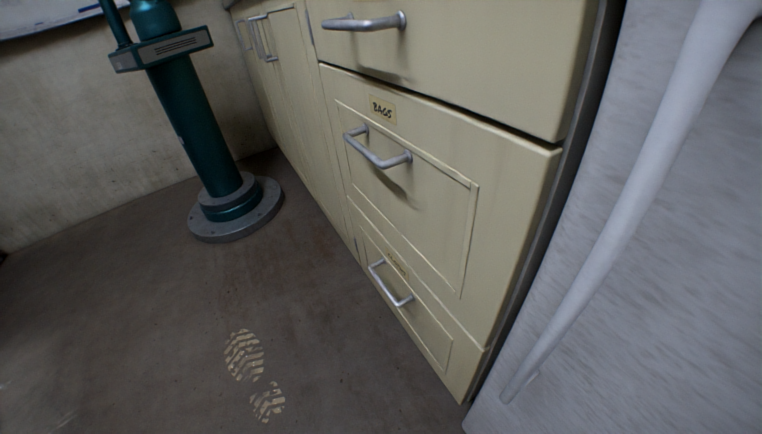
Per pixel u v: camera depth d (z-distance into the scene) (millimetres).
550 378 242
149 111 1421
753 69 73
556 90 152
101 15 1090
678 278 119
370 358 758
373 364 744
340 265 1032
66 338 871
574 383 214
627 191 96
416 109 285
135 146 1469
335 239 1141
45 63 1061
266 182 1463
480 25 177
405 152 334
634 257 139
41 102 1123
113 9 824
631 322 151
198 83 997
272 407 678
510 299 300
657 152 81
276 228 1236
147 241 1271
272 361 777
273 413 667
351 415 650
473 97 212
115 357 809
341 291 943
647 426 157
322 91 528
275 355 790
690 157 100
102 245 1290
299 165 1169
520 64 165
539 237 233
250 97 1660
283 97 907
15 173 1191
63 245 1333
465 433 590
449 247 337
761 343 94
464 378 458
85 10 1008
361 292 932
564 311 146
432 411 637
